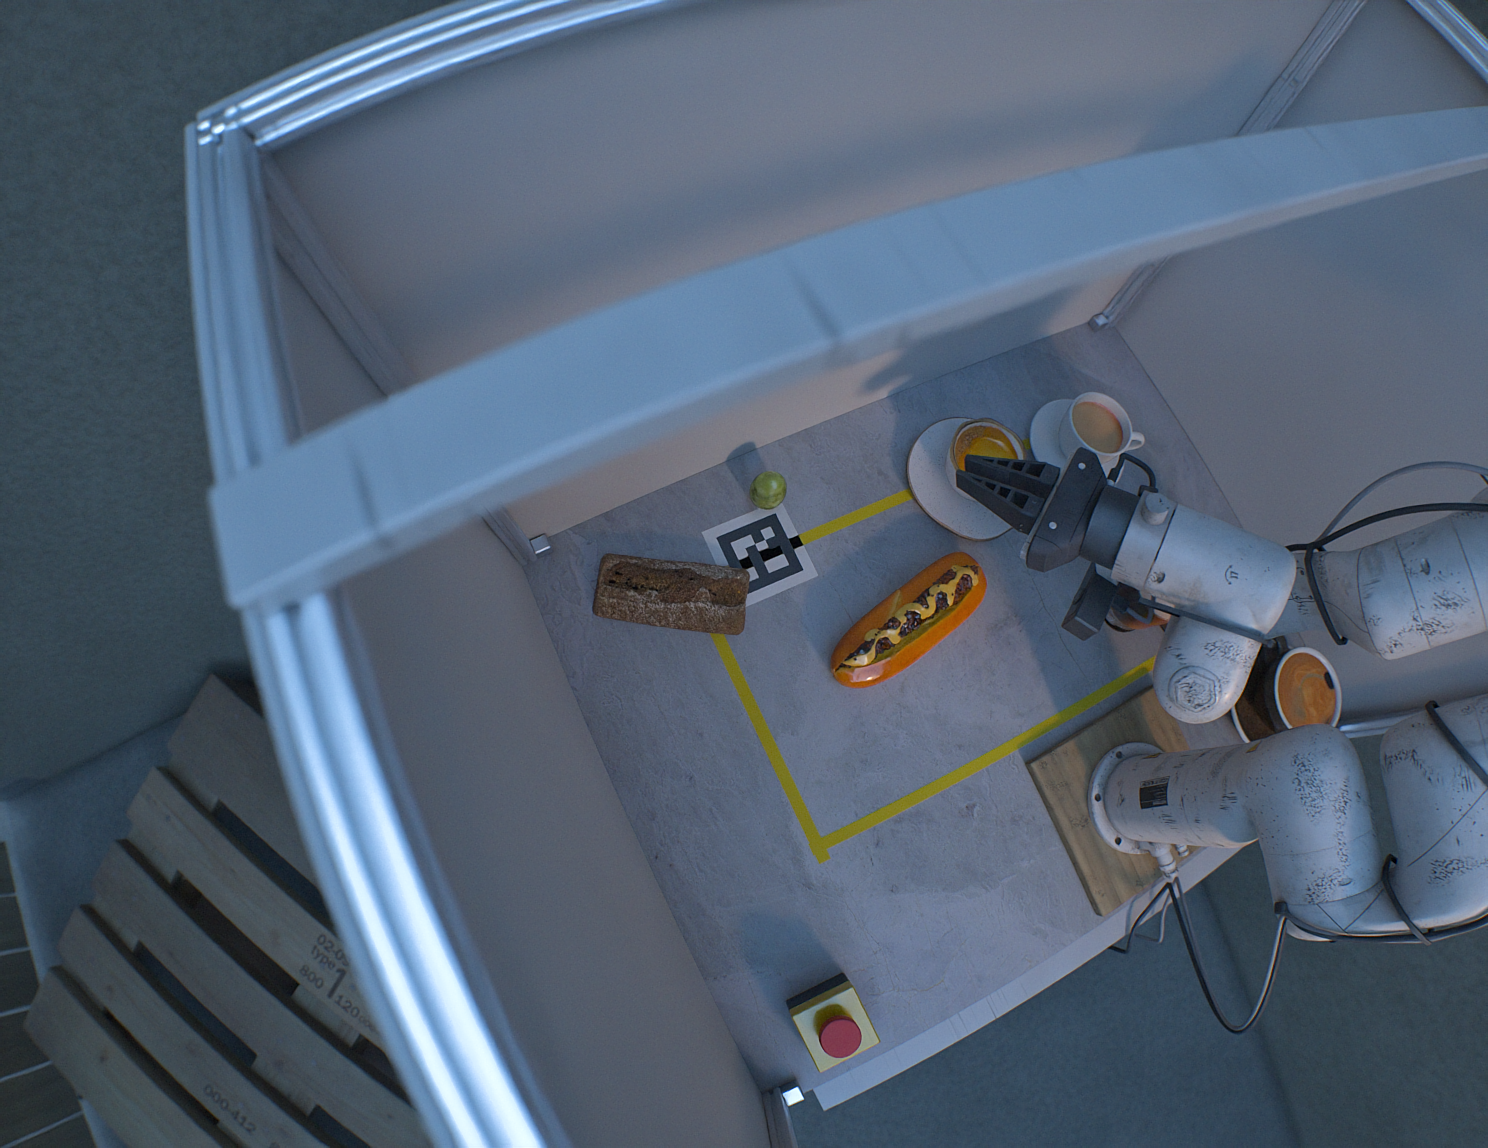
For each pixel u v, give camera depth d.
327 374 0.313
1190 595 0.471
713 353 0.174
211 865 1.171
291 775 0.159
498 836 0.289
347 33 0.428
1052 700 0.762
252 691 1.375
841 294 0.180
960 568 0.752
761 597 0.787
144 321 0.562
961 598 0.748
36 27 0.290
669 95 0.333
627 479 0.756
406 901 0.152
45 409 0.573
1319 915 0.410
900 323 0.180
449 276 0.385
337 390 0.321
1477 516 0.329
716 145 0.381
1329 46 0.433
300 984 1.153
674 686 0.759
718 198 0.425
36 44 0.299
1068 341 0.893
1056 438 0.842
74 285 0.482
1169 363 0.836
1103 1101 1.267
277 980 1.274
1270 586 0.430
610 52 0.294
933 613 0.740
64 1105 1.094
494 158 0.324
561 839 0.397
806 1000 0.646
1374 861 0.401
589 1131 0.212
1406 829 0.375
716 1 0.287
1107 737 0.735
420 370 0.449
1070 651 0.778
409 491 0.162
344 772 0.164
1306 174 0.208
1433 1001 0.791
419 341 0.423
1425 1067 0.813
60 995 1.069
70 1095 1.126
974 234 0.188
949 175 0.491
